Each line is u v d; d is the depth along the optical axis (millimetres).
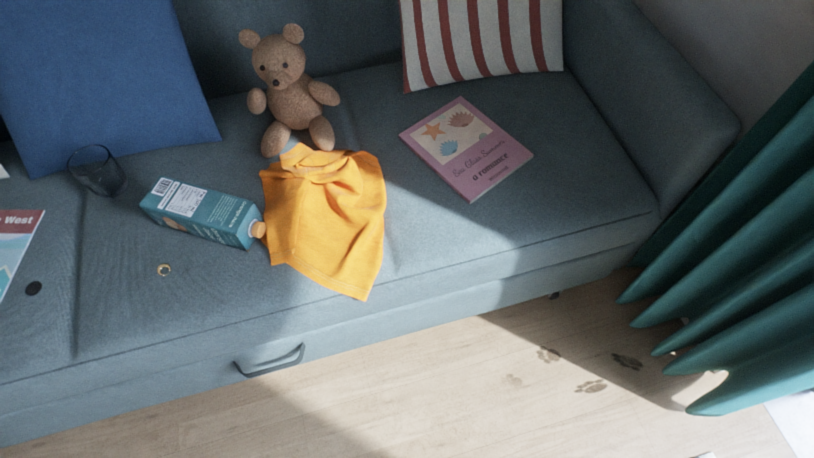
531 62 1097
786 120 804
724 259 883
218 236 859
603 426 1130
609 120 1091
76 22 851
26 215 927
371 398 1172
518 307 1292
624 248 1090
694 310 1190
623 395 1167
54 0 837
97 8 853
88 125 919
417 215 926
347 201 916
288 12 1070
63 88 883
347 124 1063
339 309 903
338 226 912
